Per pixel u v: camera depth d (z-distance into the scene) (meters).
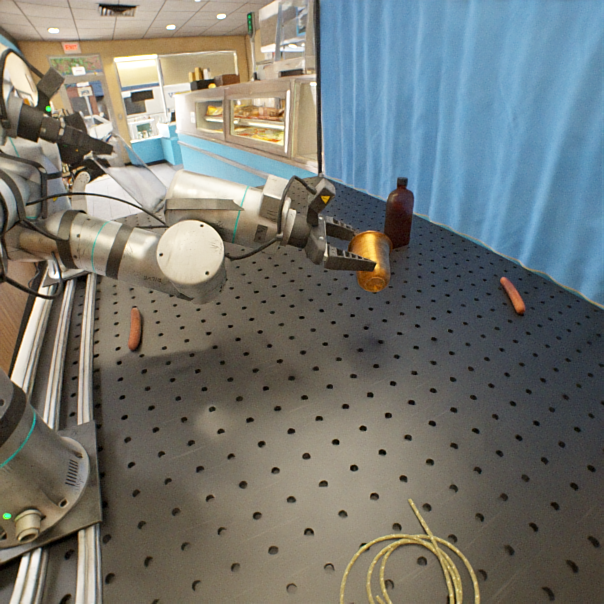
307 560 0.356
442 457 0.460
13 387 0.333
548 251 0.839
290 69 2.183
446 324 0.710
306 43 1.961
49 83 0.433
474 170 0.972
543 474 0.418
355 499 0.419
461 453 0.462
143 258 0.554
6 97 0.395
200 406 0.557
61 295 0.880
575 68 0.633
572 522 0.362
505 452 0.454
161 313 0.785
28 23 4.282
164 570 0.344
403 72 1.061
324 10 1.291
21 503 0.331
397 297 0.801
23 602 0.302
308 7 1.849
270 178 0.532
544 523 0.365
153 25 5.026
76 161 2.125
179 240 0.474
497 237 0.964
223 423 0.528
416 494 0.418
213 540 0.377
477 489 0.413
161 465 0.464
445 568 0.333
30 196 0.509
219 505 0.416
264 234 0.515
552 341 0.645
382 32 1.077
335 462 0.466
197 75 3.988
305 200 1.425
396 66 1.070
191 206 0.481
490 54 0.784
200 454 0.481
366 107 1.300
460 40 0.842
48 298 0.381
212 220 0.499
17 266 2.377
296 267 0.939
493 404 0.529
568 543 0.344
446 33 0.863
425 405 0.540
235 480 0.447
